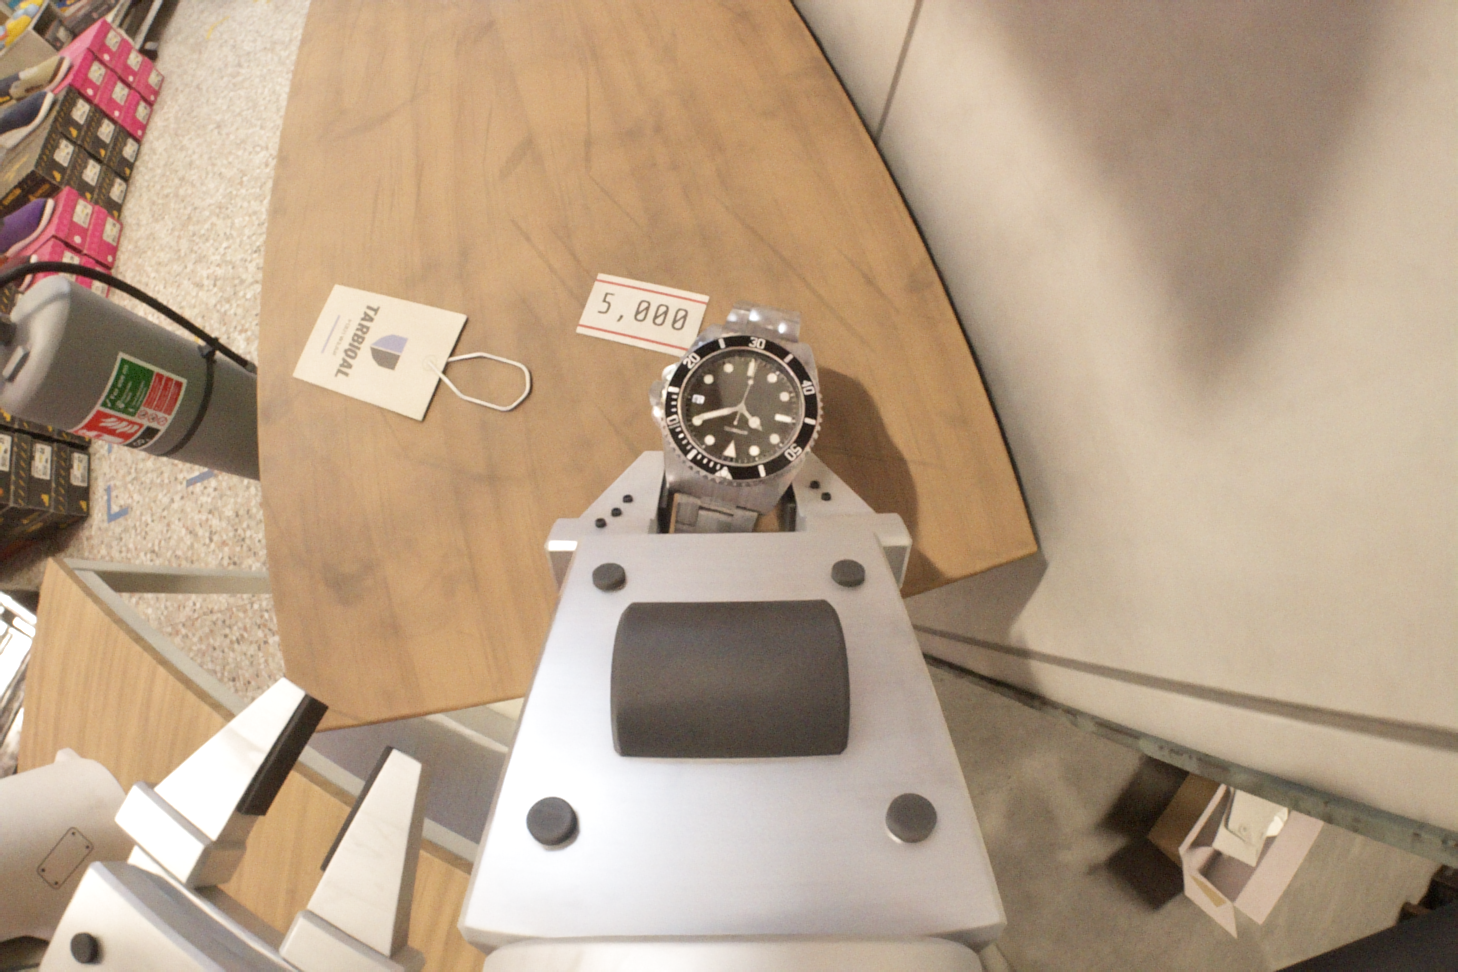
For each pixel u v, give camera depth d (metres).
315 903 0.075
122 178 1.177
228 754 0.085
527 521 0.184
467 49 0.227
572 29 0.225
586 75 0.218
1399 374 0.054
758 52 0.218
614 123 0.212
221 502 0.985
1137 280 0.114
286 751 0.092
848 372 0.189
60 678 0.315
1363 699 0.067
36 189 0.877
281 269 0.208
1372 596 0.066
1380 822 0.058
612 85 0.216
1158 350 0.114
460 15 0.233
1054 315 0.152
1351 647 0.071
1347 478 0.069
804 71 0.215
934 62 0.160
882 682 0.075
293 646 0.179
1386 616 0.062
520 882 0.051
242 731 0.088
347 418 0.193
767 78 0.214
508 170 0.210
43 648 0.320
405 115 0.220
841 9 0.204
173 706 0.310
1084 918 0.787
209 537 0.972
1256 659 0.098
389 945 0.075
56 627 0.324
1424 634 0.054
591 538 0.107
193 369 0.639
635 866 0.053
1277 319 0.078
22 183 0.827
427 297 0.200
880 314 0.192
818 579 0.095
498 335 0.196
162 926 0.057
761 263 0.197
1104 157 0.109
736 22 0.222
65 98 0.881
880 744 0.066
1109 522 0.151
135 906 0.056
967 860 0.051
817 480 0.144
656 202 0.204
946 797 0.058
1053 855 0.817
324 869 0.080
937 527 0.179
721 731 0.064
